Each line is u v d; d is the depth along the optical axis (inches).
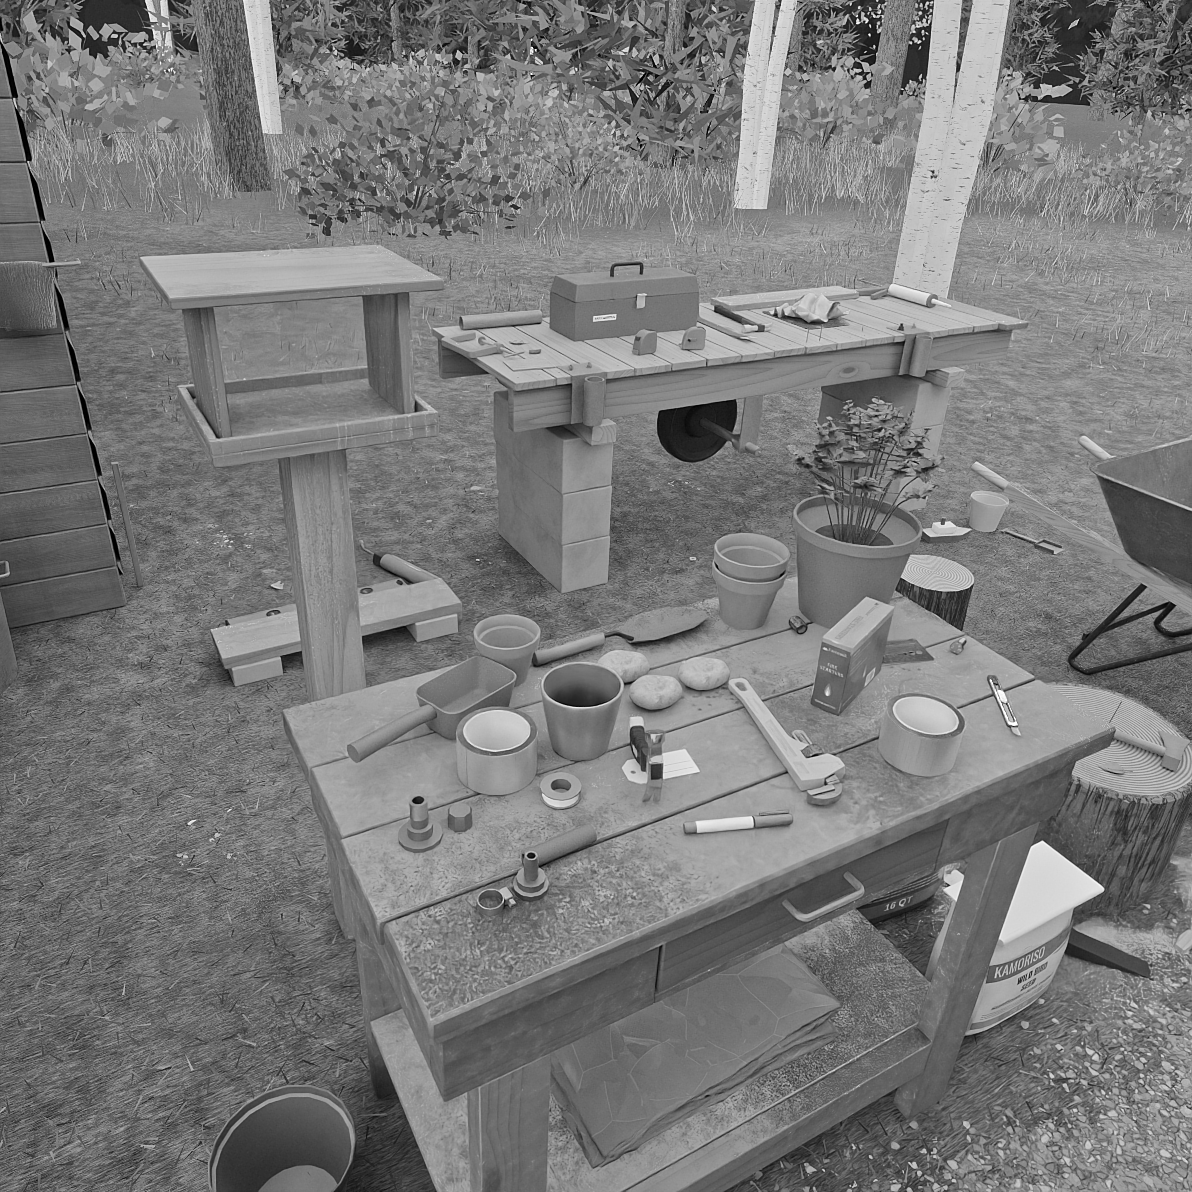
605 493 129.40
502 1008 37.90
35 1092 68.24
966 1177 65.76
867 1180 65.30
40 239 103.52
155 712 106.66
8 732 102.61
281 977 77.40
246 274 55.07
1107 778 82.55
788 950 68.21
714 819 46.45
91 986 75.95
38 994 75.13
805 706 54.88
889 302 158.99
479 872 42.86
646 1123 57.69
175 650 117.45
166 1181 63.35
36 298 103.10
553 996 41.18
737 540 62.66
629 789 48.09
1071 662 122.19
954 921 60.73
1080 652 121.36
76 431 113.65
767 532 153.57
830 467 58.40
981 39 245.41
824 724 53.41
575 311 127.73
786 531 154.19
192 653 117.04
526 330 133.72
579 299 127.25
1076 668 121.72
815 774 48.29
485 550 144.04
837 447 58.62
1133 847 82.68
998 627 130.54
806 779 48.03
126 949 79.13
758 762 50.33
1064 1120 69.62
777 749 50.45
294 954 79.39
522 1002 38.37
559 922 40.56
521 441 133.64
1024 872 73.51
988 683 57.70
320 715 52.26
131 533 126.72
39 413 110.89
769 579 59.68
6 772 97.14
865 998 67.70
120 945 79.45
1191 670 123.11
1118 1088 71.99
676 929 41.47
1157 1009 78.21
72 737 102.33
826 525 64.04
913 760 49.52
